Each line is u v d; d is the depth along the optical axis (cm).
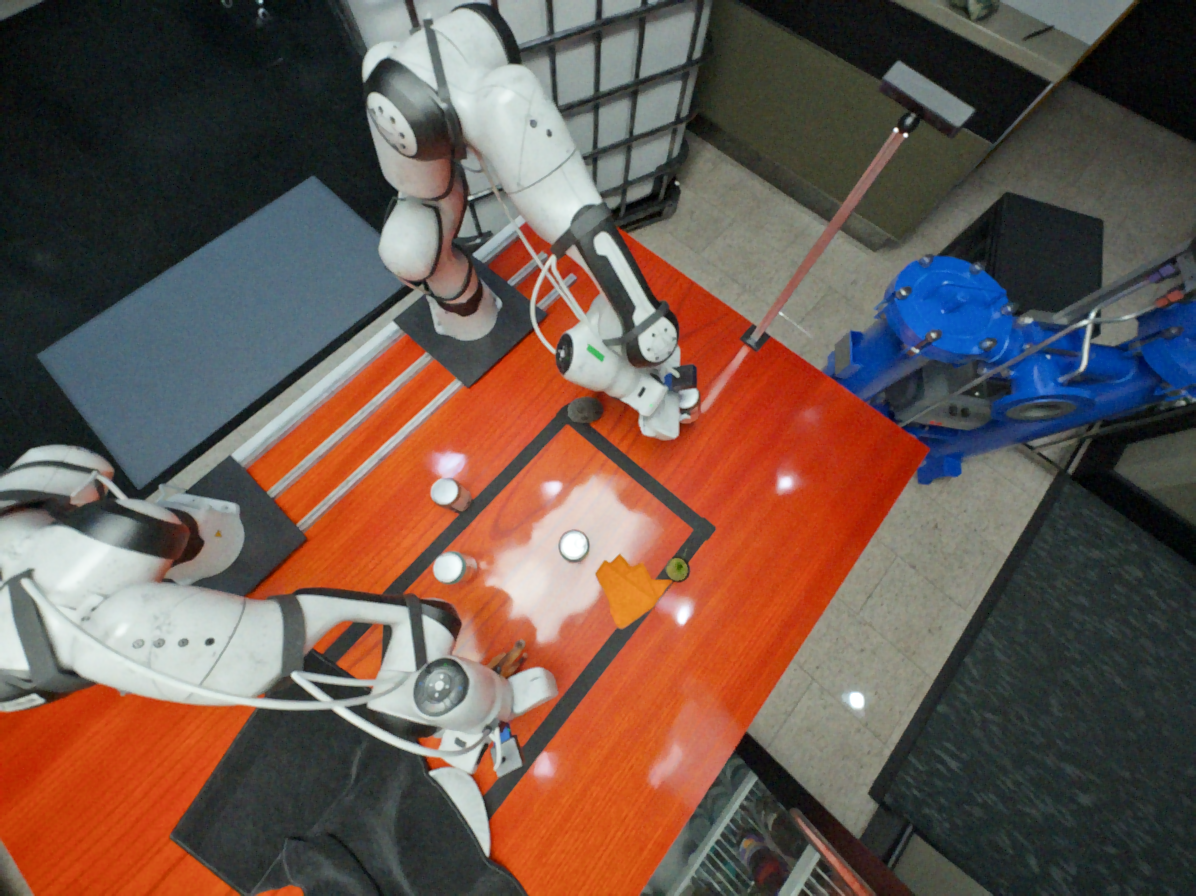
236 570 94.8
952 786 151.4
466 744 64.8
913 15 151.3
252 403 191.5
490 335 114.3
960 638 166.5
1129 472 170.4
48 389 192.3
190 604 45.9
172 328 202.3
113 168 233.1
